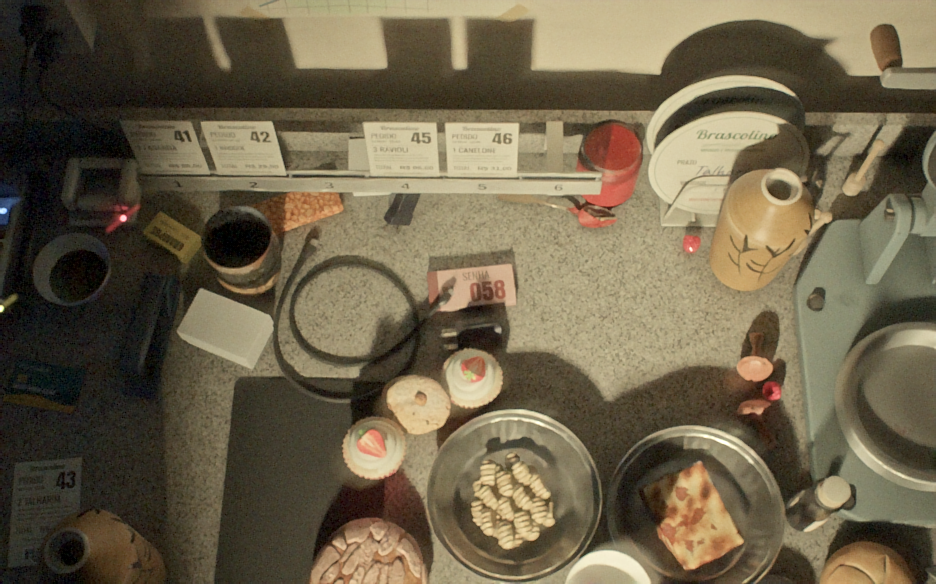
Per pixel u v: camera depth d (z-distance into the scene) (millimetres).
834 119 1269
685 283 1270
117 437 1213
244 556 1158
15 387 1237
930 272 1241
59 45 1198
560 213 1308
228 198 1325
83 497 1188
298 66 1333
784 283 1268
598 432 1205
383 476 1151
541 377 1230
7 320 1270
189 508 1181
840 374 1193
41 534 1172
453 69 1332
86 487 1192
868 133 1279
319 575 1110
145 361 1242
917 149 1310
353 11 1227
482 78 1349
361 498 1179
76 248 1268
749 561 1130
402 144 1155
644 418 1210
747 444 1196
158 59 1325
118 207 1292
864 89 1353
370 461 1140
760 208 1118
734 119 1155
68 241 1260
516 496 1150
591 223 1300
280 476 1190
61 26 1191
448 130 1132
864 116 1270
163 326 1258
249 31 1268
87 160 1296
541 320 1257
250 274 1197
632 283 1272
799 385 1221
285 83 1368
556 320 1256
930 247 1242
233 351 1207
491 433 1185
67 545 1071
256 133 1144
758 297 1262
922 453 1165
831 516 1164
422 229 1304
